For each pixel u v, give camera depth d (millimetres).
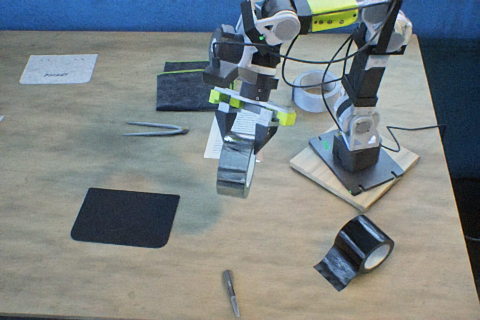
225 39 993
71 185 1285
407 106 1423
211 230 1186
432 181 1255
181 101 1453
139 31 1748
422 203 1214
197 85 1494
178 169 1306
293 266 1120
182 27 1727
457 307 1048
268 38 976
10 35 1697
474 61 1740
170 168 1309
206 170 1301
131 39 1661
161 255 1149
